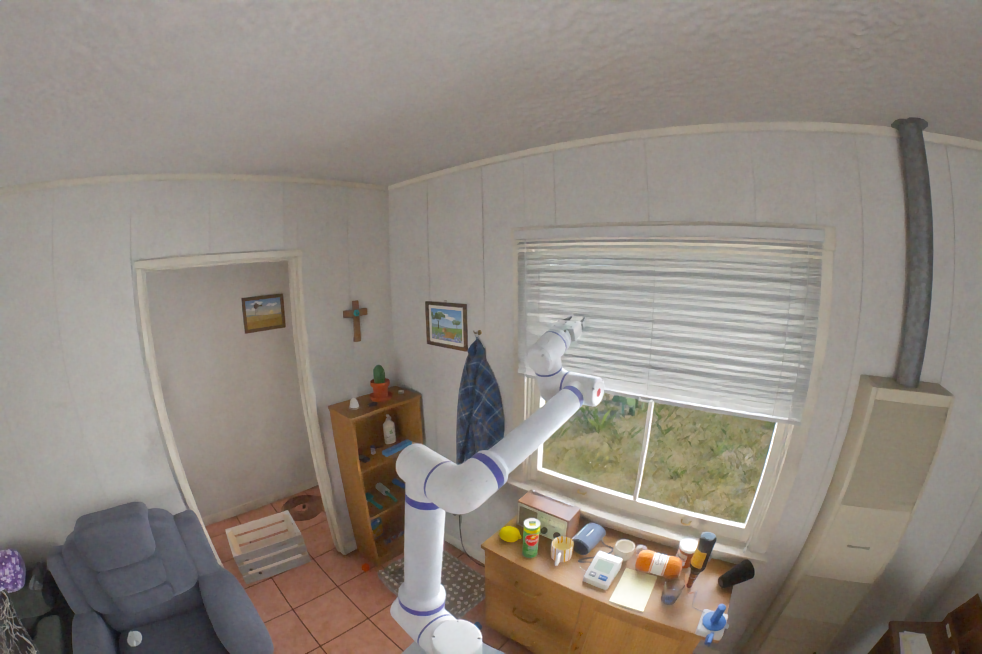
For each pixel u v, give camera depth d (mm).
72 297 927
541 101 996
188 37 436
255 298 2467
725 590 938
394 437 2286
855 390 773
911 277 568
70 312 923
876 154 613
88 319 997
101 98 483
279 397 2687
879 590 575
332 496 2049
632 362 1307
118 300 1109
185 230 1331
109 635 640
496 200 1684
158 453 1263
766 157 899
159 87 566
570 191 1430
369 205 2127
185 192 1300
